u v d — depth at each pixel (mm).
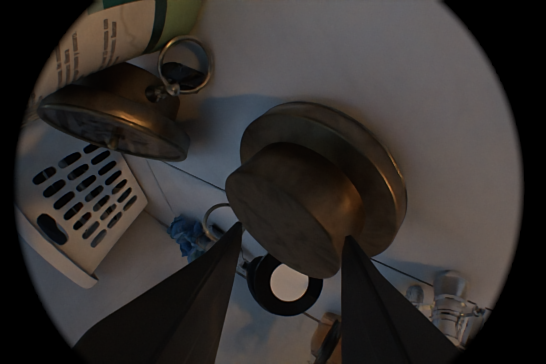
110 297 428
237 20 131
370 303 66
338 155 116
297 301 244
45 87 90
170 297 58
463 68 86
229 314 408
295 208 111
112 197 410
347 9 98
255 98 163
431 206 139
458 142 107
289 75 138
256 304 420
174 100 191
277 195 114
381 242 136
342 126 111
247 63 148
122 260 491
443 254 155
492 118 90
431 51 90
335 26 106
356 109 128
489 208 116
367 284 70
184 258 495
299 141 129
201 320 65
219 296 81
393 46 98
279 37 125
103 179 383
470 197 120
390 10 89
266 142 150
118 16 93
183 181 328
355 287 80
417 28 88
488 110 89
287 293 244
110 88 147
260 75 149
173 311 54
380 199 116
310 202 107
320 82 130
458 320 133
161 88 158
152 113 150
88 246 383
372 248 146
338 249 112
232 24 135
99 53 102
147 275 465
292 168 117
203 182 295
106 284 448
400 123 119
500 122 88
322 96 135
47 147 281
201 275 68
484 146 100
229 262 88
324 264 129
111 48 106
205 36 151
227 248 83
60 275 457
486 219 121
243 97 169
